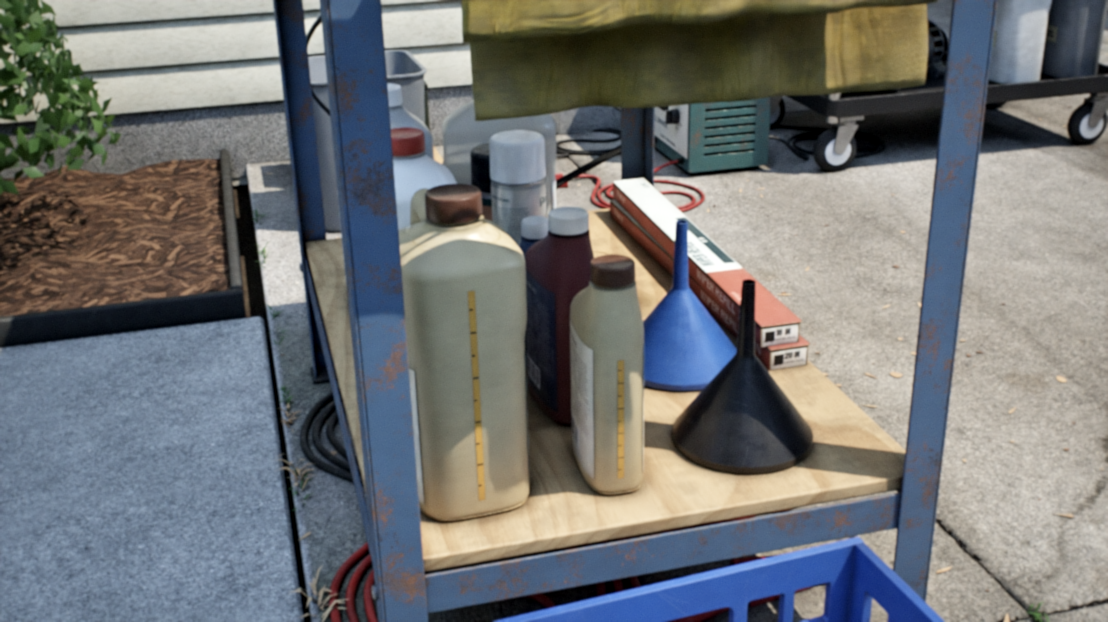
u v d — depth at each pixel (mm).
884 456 1201
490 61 876
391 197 924
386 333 965
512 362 1069
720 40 912
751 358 1193
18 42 2123
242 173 2936
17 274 2238
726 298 1458
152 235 2409
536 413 1299
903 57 950
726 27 908
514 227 1435
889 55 948
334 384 1411
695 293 1569
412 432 1004
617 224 1838
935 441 1150
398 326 965
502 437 1091
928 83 2876
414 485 1024
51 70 2218
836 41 939
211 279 2175
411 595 1064
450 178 1248
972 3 987
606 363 1090
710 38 912
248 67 2843
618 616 904
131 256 2341
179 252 2320
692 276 1566
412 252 1033
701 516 1123
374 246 935
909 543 1190
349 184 912
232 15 2794
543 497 1148
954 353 1117
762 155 2772
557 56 883
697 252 1578
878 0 889
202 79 2821
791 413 1203
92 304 2090
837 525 1163
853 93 2805
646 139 1877
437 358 1044
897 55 949
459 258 1023
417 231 1052
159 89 2805
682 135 2746
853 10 935
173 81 2806
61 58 2312
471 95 3007
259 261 2323
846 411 1287
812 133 3045
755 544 1146
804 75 940
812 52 934
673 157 2826
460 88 2994
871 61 950
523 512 1125
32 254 2348
